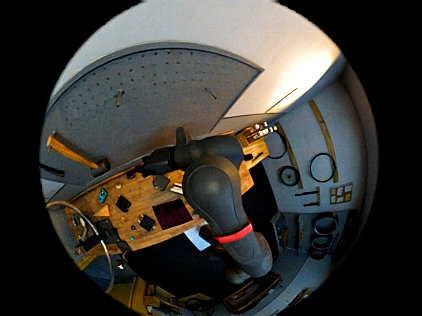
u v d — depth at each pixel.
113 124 0.179
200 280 0.994
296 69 0.218
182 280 0.886
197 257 1.228
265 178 2.309
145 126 0.286
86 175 0.227
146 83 0.145
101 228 0.314
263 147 1.388
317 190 1.073
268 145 1.955
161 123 0.324
